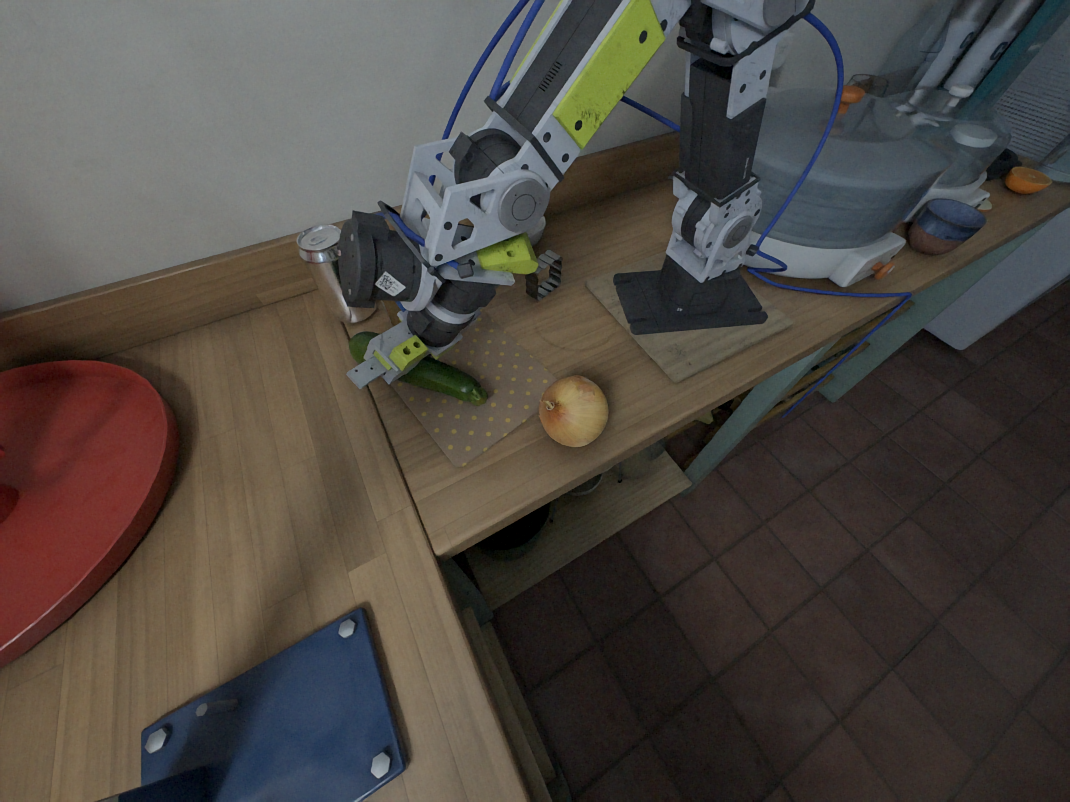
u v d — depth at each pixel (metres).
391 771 0.301
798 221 0.616
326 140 0.510
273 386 0.521
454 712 0.331
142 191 0.457
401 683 0.342
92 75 0.380
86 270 0.484
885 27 0.873
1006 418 1.565
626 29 0.243
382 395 0.515
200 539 0.408
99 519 0.413
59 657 0.349
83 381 0.515
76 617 0.367
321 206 0.564
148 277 0.509
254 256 0.549
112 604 0.373
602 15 0.251
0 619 0.360
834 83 0.923
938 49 0.923
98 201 0.445
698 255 0.496
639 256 0.691
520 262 0.347
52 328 0.493
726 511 1.336
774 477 1.408
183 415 0.494
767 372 0.553
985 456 1.467
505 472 0.455
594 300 0.625
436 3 0.467
